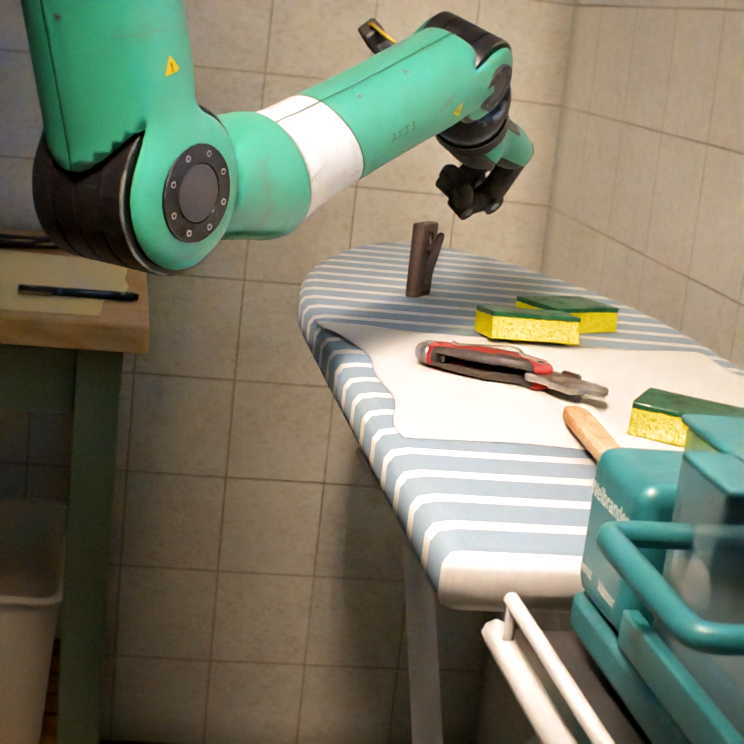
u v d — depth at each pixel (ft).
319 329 4.148
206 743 7.719
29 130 6.831
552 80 7.176
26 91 6.786
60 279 5.768
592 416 3.298
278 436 7.382
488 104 3.817
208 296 7.159
